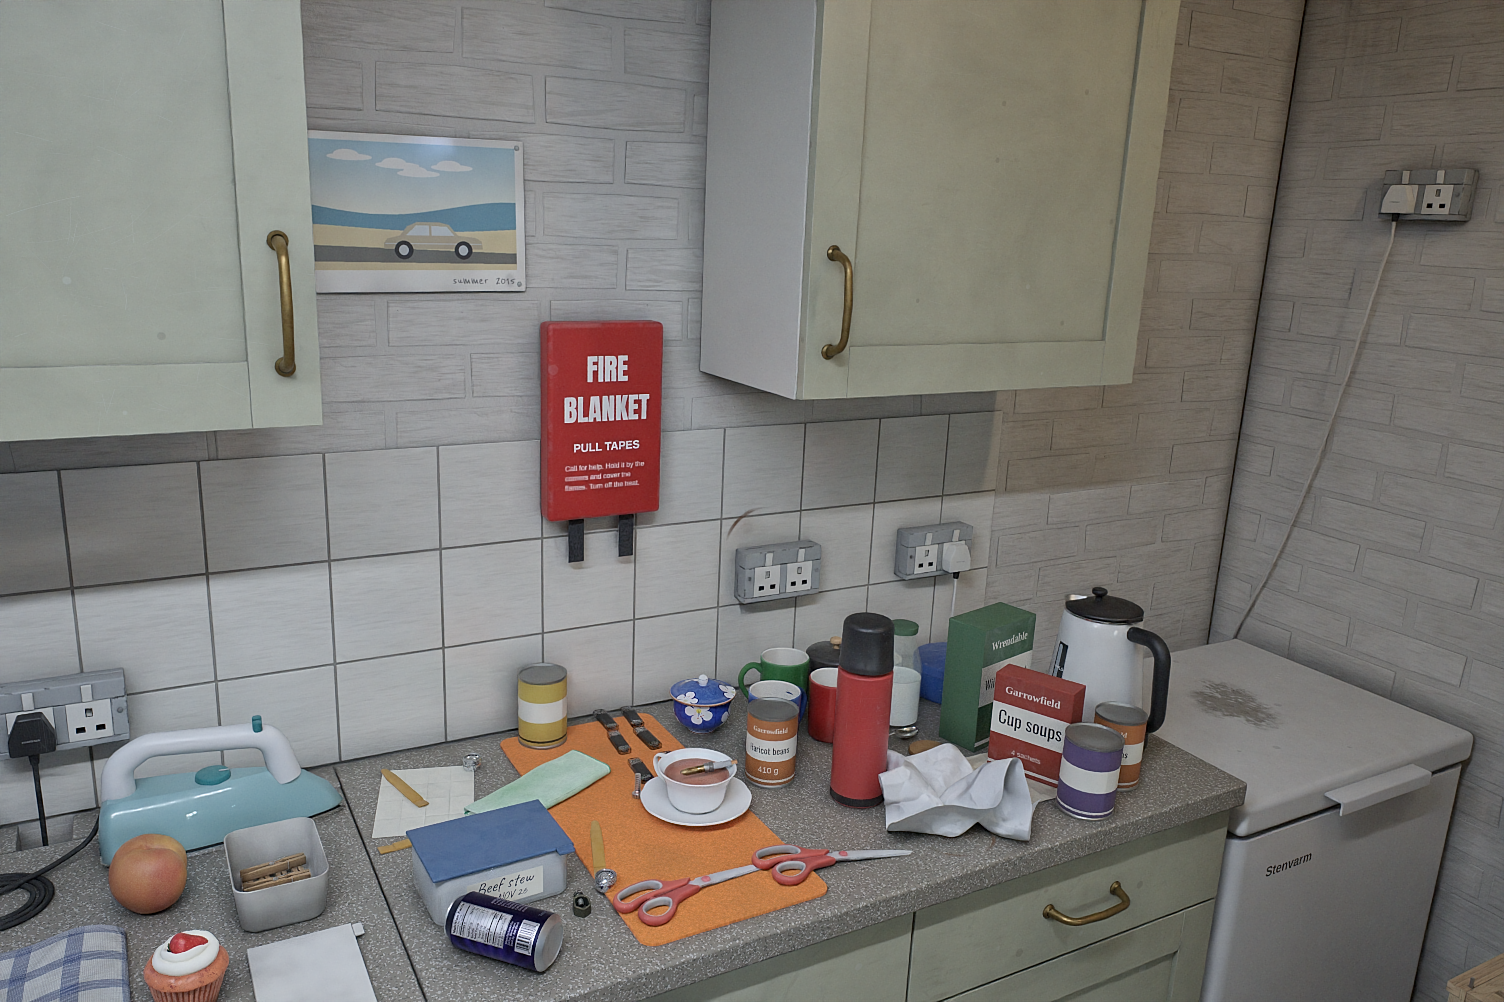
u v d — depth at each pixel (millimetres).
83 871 1334
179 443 1415
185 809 1367
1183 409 2312
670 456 1753
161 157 1077
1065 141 1610
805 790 1592
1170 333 2240
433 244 1501
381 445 1538
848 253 1468
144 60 1052
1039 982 1572
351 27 1398
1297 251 2261
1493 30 1911
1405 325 2086
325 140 1408
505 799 1492
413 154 1462
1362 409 2171
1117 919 1625
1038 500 2172
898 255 1517
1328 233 2201
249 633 1508
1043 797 1595
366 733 1620
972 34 1490
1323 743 1944
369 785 1556
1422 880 2052
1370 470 2169
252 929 1230
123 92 1050
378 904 1295
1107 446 2230
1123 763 1615
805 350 1472
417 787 1555
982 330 1618
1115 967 1651
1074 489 2213
